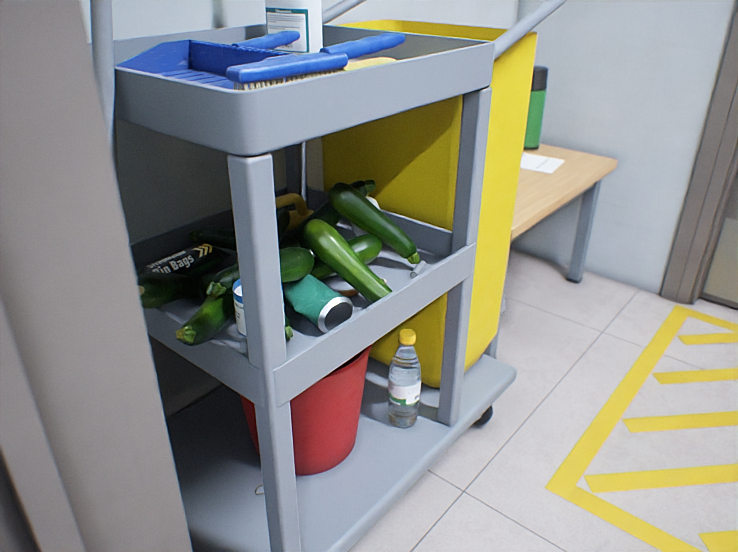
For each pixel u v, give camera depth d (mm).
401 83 745
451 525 1209
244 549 976
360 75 682
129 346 422
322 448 1080
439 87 812
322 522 1023
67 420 402
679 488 1292
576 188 1690
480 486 1298
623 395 1565
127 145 1066
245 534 1001
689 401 1544
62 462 408
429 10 1618
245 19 1176
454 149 1036
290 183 1273
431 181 1091
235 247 1070
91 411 414
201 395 1403
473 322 1265
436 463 1356
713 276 1945
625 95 1865
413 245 1048
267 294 678
